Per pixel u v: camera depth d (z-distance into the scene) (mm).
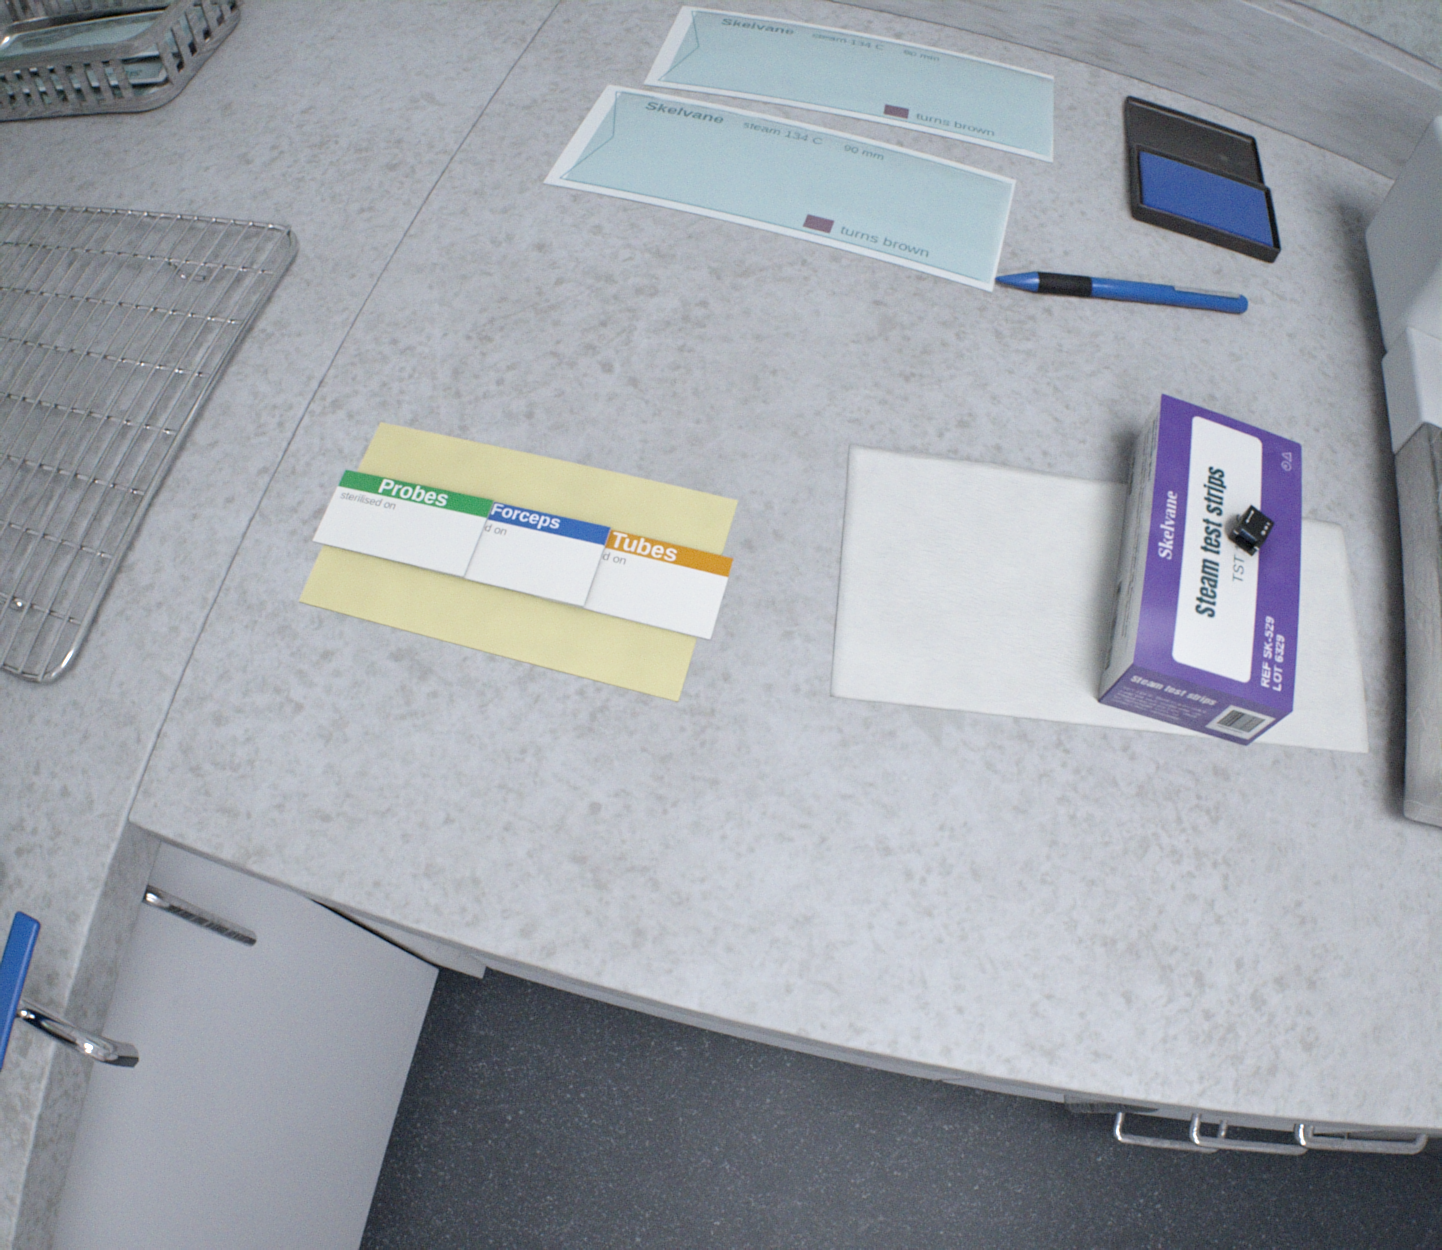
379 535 439
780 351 484
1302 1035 367
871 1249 1112
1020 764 410
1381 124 537
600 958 378
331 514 444
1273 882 392
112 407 449
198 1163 598
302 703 413
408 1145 1146
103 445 460
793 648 427
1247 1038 367
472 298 493
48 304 476
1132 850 397
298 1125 779
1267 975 377
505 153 535
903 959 381
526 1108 1171
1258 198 533
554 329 486
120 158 545
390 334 485
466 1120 1162
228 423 464
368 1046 933
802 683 421
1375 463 475
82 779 396
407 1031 1056
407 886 386
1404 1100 353
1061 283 496
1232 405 483
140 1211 519
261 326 487
